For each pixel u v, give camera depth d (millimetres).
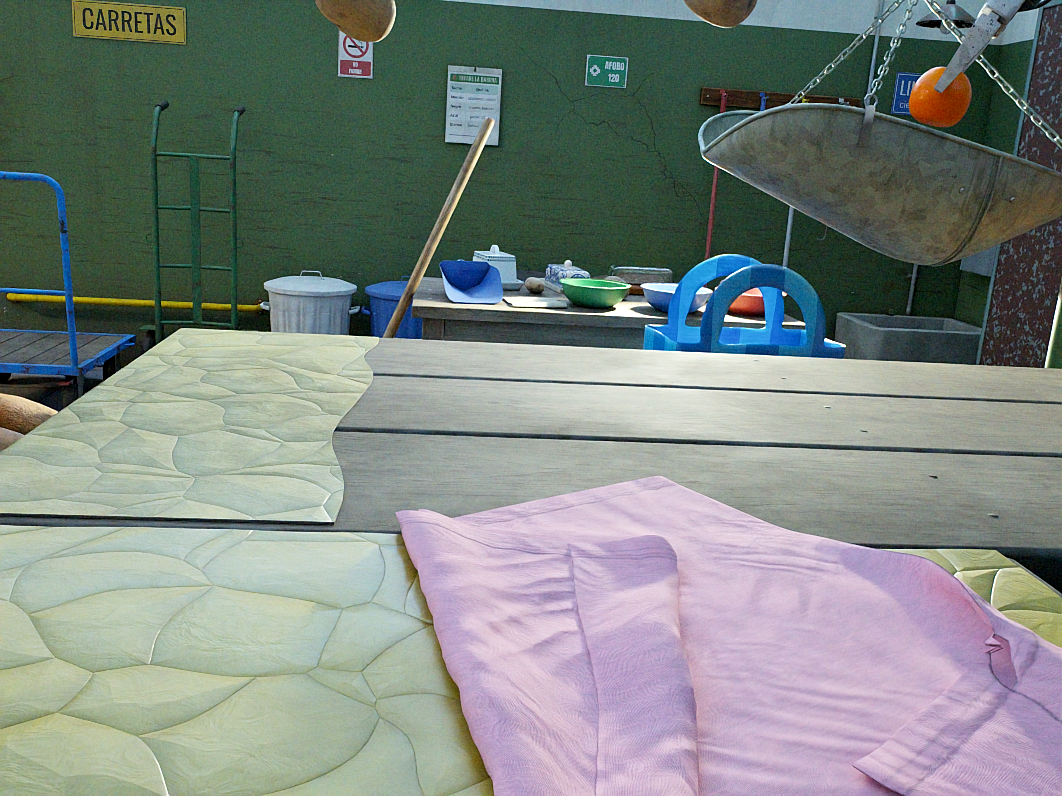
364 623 430
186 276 4743
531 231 4833
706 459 720
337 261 4787
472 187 4756
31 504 546
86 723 343
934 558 546
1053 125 3673
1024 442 827
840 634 445
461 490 619
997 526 617
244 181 4657
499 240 4830
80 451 641
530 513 581
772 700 384
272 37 4510
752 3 930
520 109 4685
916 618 465
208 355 946
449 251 4823
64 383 3862
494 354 1050
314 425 734
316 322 4382
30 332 4473
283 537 516
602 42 4641
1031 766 347
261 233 4723
